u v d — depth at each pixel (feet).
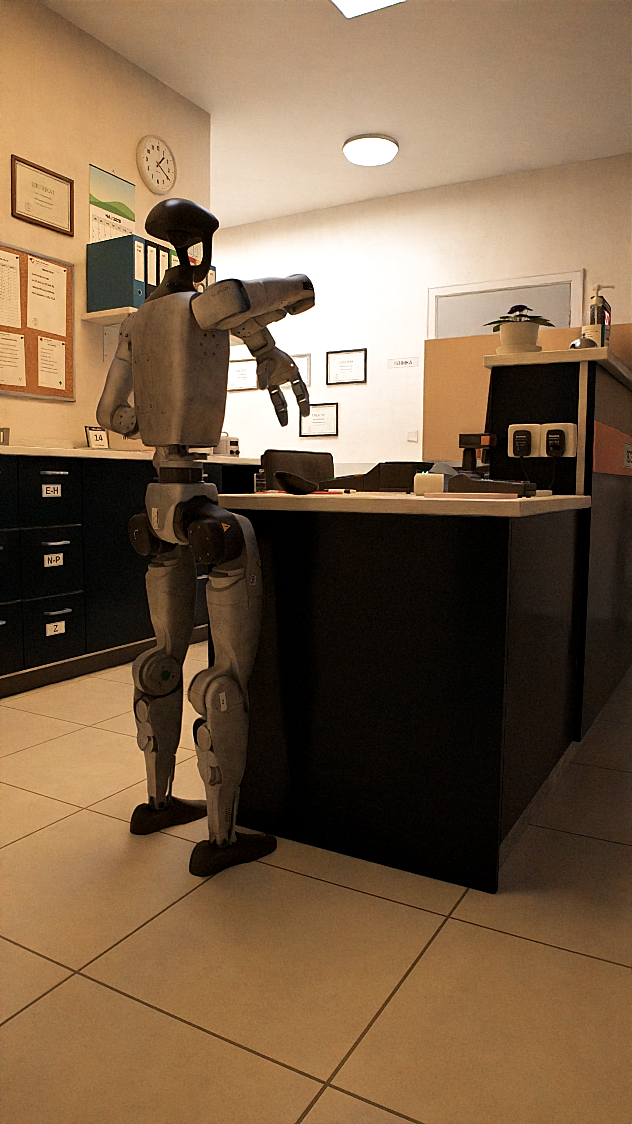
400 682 4.855
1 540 8.563
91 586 9.802
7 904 4.493
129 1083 3.129
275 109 13.421
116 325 11.600
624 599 8.542
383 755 4.958
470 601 4.582
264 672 5.371
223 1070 3.213
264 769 5.441
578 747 7.255
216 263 20.096
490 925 4.326
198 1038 3.407
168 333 4.680
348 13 10.303
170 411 4.751
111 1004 3.627
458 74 12.159
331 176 16.451
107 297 11.109
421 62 11.816
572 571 6.158
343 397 18.577
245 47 11.427
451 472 5.780
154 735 5.440
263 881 4.815
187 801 5.736
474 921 4.368
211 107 13.344
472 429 12.096
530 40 11.131
